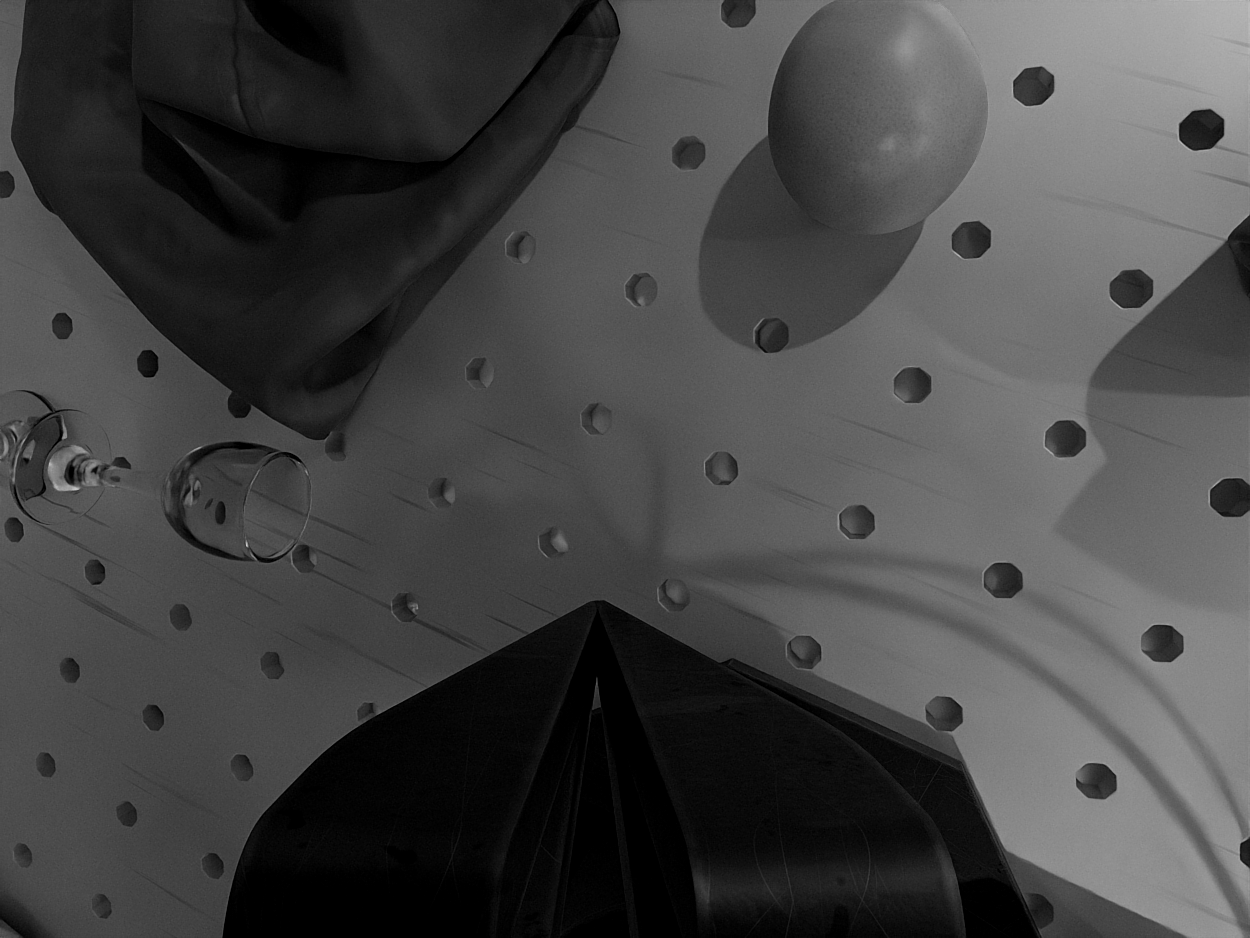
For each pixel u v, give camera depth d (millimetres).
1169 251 291
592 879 302
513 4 333
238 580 406
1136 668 302
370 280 341
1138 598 300
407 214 353
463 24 337
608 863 309
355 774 78
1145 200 292
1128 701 303
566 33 342
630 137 340
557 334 354
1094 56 293
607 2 337
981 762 318
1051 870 314
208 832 421
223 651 411
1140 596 300
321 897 66
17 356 434
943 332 312
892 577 323
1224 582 293
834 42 256
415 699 96
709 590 343
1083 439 305
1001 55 301
